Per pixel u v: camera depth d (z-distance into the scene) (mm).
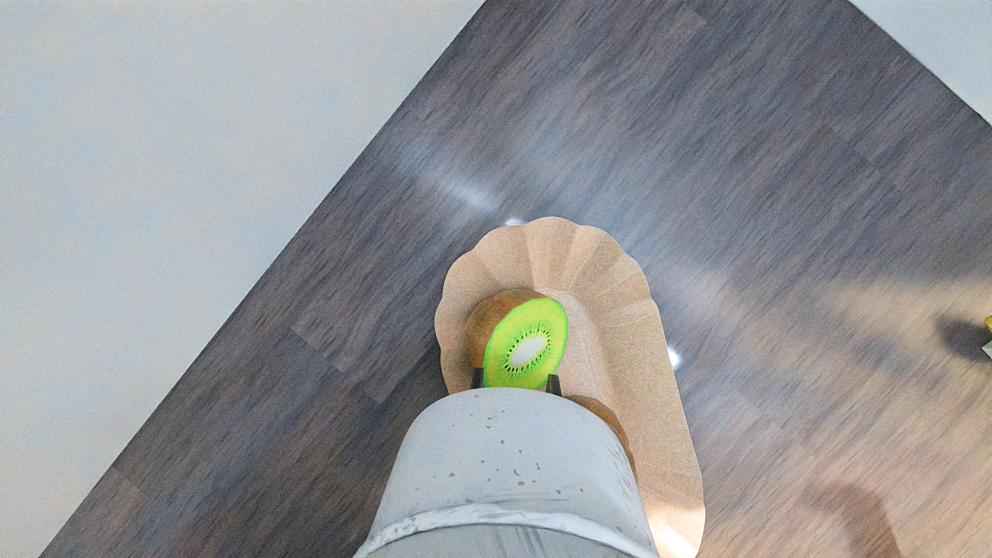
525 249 194
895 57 198
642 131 205
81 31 77
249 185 154
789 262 205
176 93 103
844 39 198
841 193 202
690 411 210
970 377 204
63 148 89
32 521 195
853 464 208
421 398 216
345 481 220
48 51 75
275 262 216
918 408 205
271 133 143
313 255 215
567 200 208
